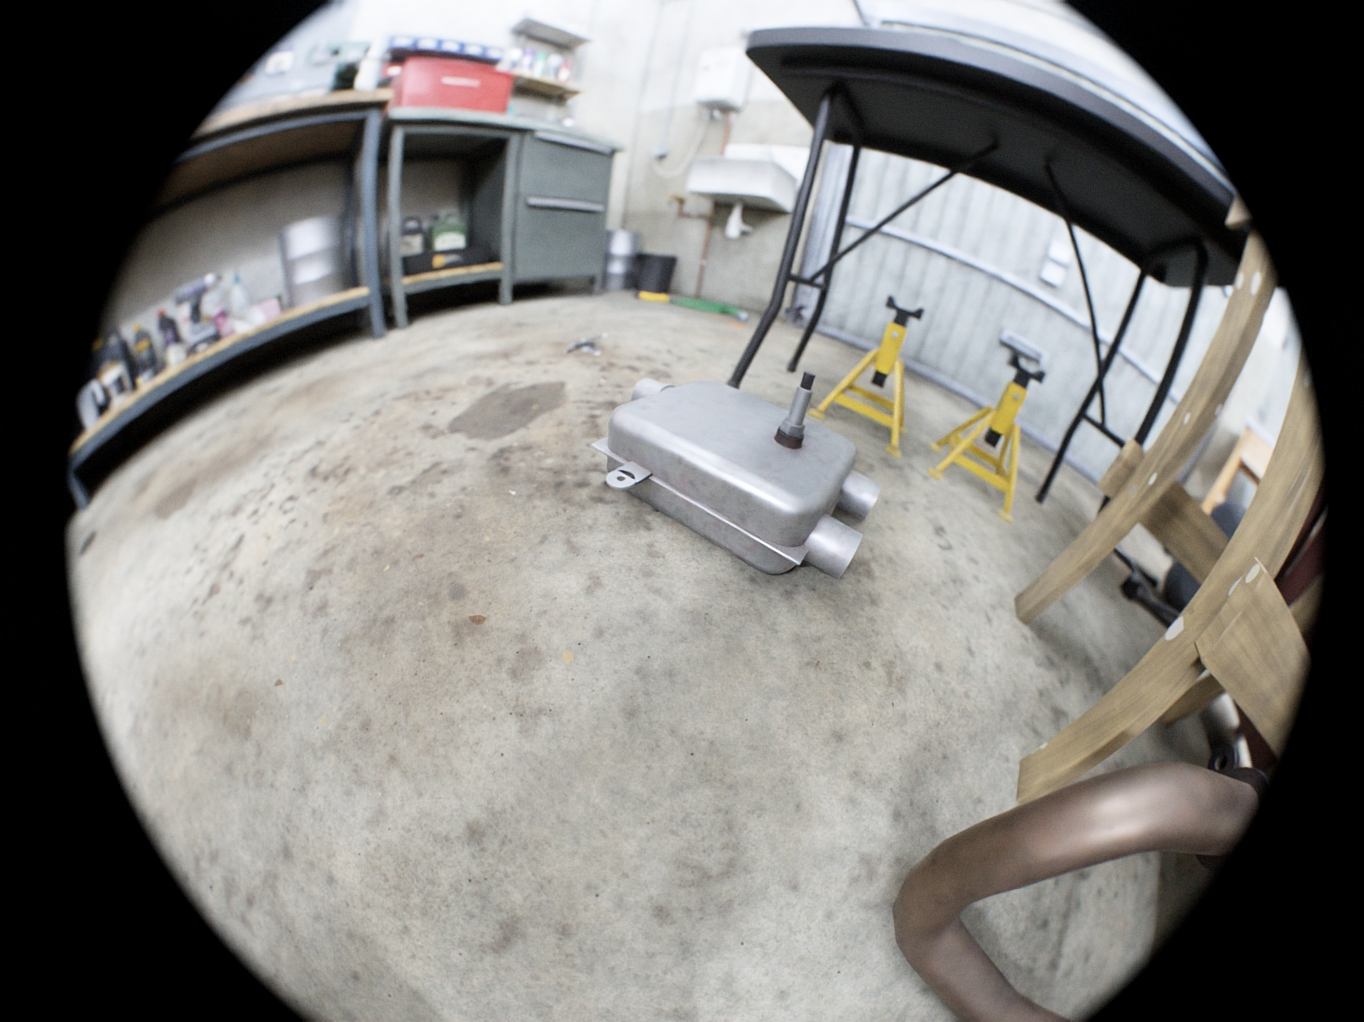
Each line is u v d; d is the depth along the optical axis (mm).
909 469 609
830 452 368
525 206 1054
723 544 349
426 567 279
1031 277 958
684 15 826
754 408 424
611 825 166
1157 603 348
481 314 1157
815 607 326
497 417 507
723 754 213
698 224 1778
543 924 108
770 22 727
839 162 1132
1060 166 212
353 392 537
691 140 1455
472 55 519
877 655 291
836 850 163
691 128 1402
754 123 1232
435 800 146
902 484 554
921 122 332
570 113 1180
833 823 178
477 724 194
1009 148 262
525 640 252
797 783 201
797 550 309
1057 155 193
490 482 386
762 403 443
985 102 175
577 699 226
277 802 86
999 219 907
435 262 936
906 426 812
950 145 363
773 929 122
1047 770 163
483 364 691
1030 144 215
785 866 155
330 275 630
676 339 1036
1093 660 297
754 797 191
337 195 629
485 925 97
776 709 244
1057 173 235
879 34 158
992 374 1314
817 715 242
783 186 1254
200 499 223
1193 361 490
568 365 725
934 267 1235
